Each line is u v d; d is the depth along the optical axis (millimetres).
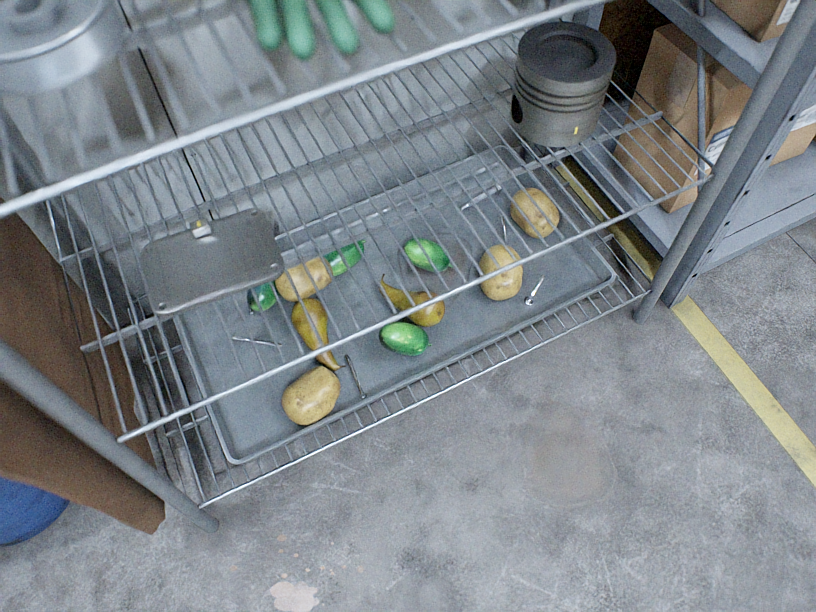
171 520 1058
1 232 753
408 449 1110
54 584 1006
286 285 1058
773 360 1175
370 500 1066
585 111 851
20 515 973
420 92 1125
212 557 1025
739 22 878
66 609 986
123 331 770
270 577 1006
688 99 1039
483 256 1111
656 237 1188
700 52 922
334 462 1102
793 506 1035
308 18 457
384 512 1055
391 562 1014
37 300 722
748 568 988
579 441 1108
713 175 877
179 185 1041
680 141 1099
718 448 1092
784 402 1131
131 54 829
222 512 1062
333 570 1010
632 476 1073
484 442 1113
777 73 720
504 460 1095
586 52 858
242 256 806
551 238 1187
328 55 976
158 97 898
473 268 1157
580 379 1169
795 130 1189
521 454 1099
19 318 664
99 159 931
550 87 817
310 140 1096
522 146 1330
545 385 1165
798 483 1054
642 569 995
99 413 723
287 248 1185
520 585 989
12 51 425
